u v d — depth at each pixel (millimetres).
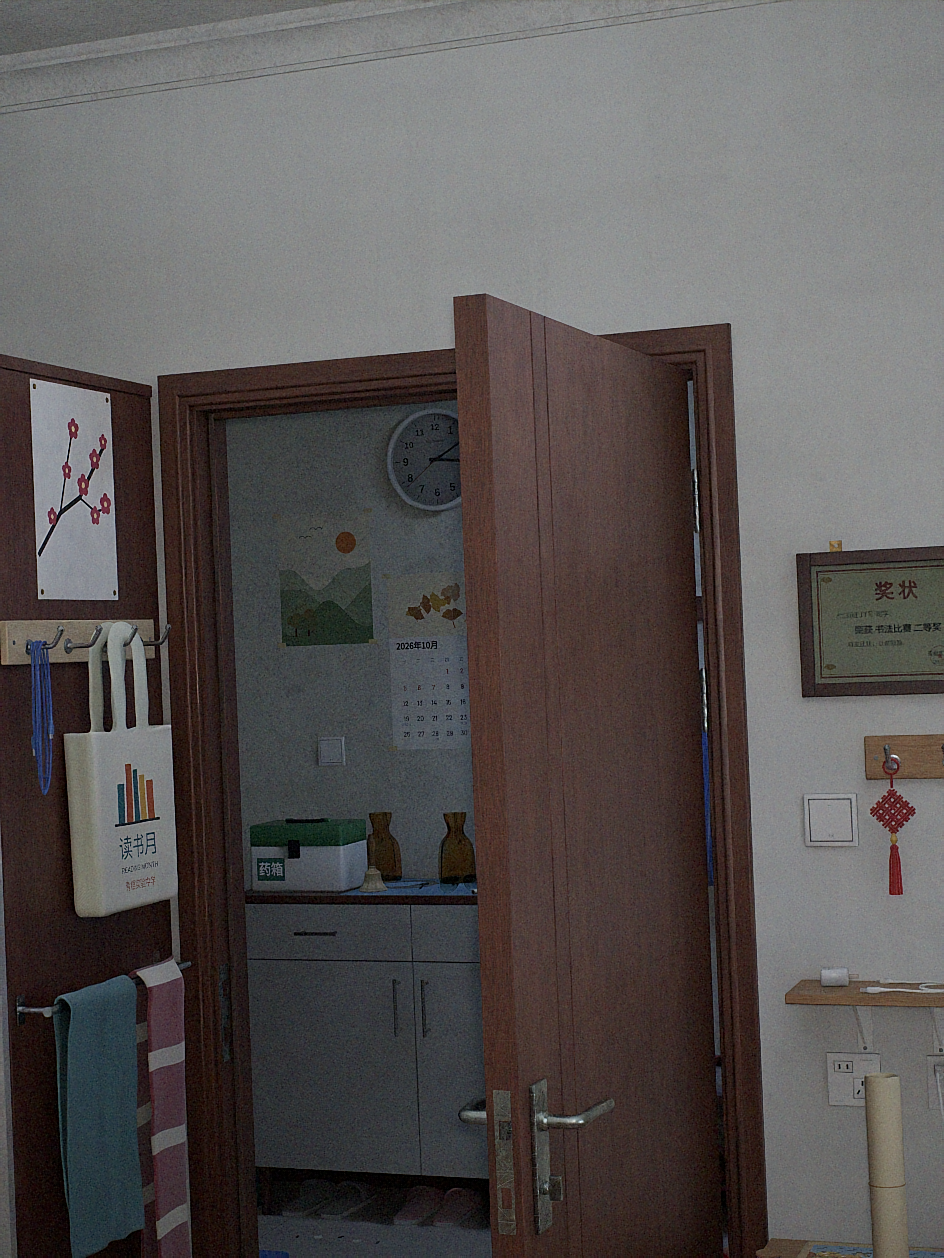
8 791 3288
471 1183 6114
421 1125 5728
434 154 3610
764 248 3414
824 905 3389
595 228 3512
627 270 3493
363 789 6234
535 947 2675
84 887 3423
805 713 3397
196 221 3768
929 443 3325
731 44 3430
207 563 3791
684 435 3421
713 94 3441
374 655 6218
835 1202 3387
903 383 3339
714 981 5872
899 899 3347
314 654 6285
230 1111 3789
